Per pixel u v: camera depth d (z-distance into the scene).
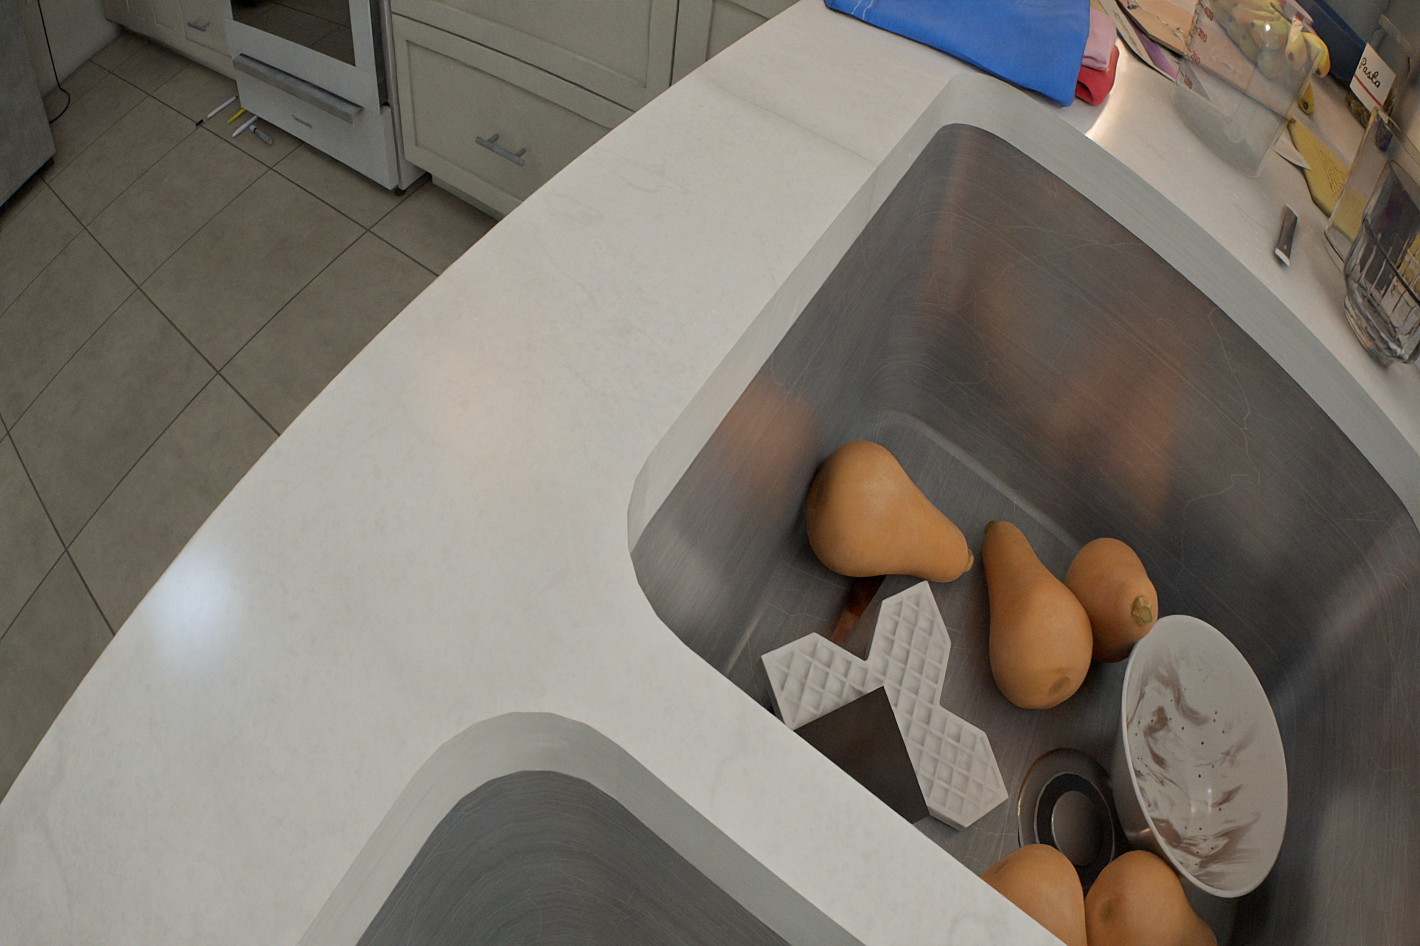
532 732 0.196
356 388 0.229
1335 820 0.338
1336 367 0.330
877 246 0.392
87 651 1.114
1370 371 0.334
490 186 1.517
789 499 0.447
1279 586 0.431
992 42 0.385
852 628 0.467
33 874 0.147
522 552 0.208
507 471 0.220
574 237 0.269
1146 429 0.451
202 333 1.472
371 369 0.233
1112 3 0.530
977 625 0.495
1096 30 0.405
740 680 0.460
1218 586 0.468
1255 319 0.358
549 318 0.249
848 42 0.374
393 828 0.179
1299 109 0.571
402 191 1.715
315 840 0.167
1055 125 0.382
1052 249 0.431
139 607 0.187
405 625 0.195
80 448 1.305
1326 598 0.404
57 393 1.367
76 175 1.764
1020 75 0.375
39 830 0.153
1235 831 0.403
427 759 0.180
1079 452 0.495
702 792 0.184
